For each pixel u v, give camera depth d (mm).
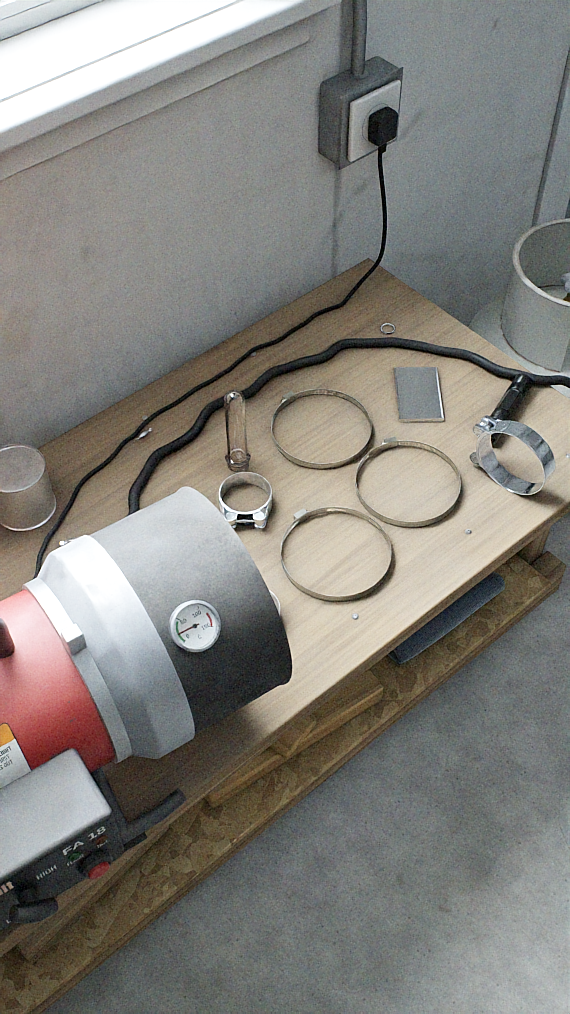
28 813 871
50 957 1242
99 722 912
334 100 1350
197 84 1210
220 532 951
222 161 1332
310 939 1414
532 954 1399
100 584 915
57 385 1381
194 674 922
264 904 1443
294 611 1222
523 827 1505
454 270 1863
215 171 1334
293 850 1488
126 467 1359
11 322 1264
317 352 1485
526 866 1471
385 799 1533
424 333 1507
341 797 1535
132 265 1339
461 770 1559
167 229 1341
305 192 1473
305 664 1180
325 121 1386
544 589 1554
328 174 1482
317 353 1484
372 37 1374
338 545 1280
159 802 1083
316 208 1510
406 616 1217
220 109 1277
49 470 1357
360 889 1454
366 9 1302
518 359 1616
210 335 1526
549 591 1616
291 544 1281
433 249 1777
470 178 1721
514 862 1474
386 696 1447
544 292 1513
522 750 1577
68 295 1298
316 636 1202
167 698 914
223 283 1475
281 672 984
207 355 1484
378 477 1344
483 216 1818
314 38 1308
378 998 1368
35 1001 1213
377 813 1520
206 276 1443
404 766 1564
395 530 1293
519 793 1536
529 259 1646
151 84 1131
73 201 1215
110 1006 1365
